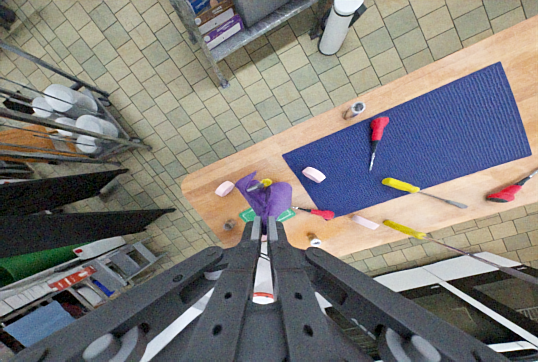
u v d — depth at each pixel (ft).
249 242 0.239
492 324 2.841
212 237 4.879
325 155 1.322
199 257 0.206
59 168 4.767
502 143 1.177
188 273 0.177
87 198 4.542
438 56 3.211
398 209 1.390
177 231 4.947
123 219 3.591
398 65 3.314
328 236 1.523
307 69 3.490
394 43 3.227
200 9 2.773
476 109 1.138
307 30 3.310
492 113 1.135
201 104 3.895
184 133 4.123
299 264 0.214
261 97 3.726
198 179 1.500
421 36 3.156
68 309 3.613
